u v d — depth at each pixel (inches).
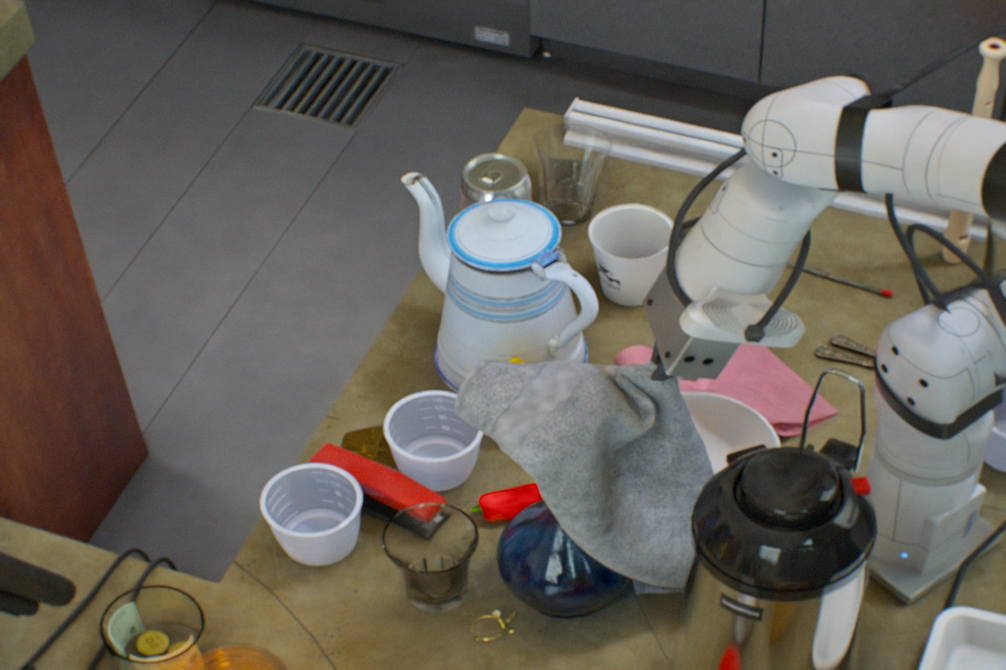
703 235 61.20
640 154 89.07
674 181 88.38
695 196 62.26
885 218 86.58
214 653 73.56
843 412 79.91
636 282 82.29
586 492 66.20
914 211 86.28
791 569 60.91
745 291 61.51
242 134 146.73
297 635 73.99
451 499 77.78
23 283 106.81
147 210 142.06
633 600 74.57
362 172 143.80
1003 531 73.31
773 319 61.15
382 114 147.61
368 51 152.14
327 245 139.33
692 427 67.98
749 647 64.43
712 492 62.24
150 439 128.90
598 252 81.66
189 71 151.38
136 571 75.98
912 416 66.78
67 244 109.94
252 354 133.23
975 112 77.70
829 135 56.41
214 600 75.06
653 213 82.53
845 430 79.33
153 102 149.29
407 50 152.08
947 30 131.59
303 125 147.13
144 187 143.55
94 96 149.97
